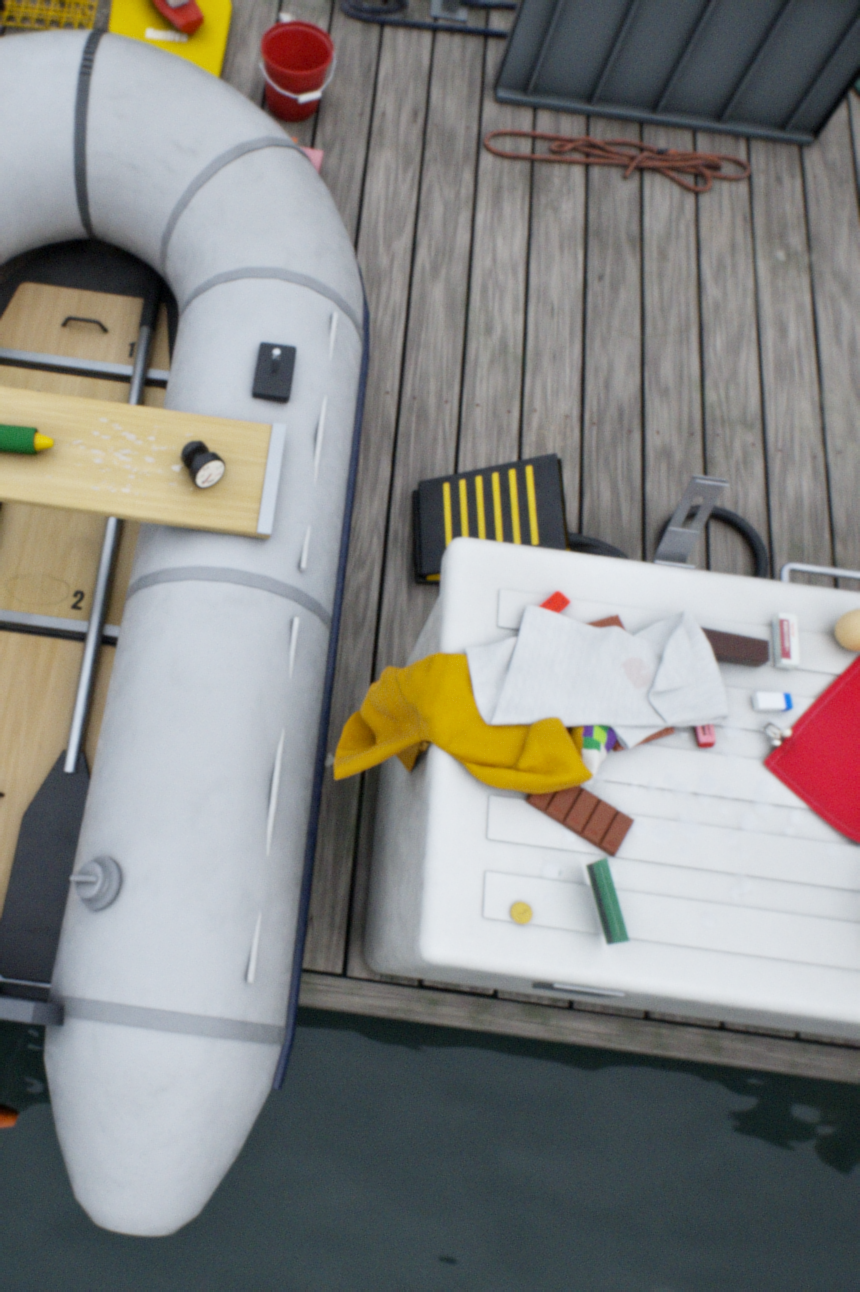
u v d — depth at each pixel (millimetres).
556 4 1919
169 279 1707
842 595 1107
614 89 2069
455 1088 1855
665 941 962
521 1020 1471
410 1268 1749
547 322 1918
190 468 1308
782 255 2005
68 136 1601
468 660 1044
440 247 1969
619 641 1041
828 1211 1813
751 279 1979
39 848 1487
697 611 1090
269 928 1220
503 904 966
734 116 2090
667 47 1969
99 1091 1129
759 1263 1778
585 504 1782
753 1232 1795
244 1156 1798
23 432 1316
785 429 1859
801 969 962
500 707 1021
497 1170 1810
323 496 1435
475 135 2077
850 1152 1850
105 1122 1126
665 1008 1291
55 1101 1191
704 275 1976
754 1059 1468
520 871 981
